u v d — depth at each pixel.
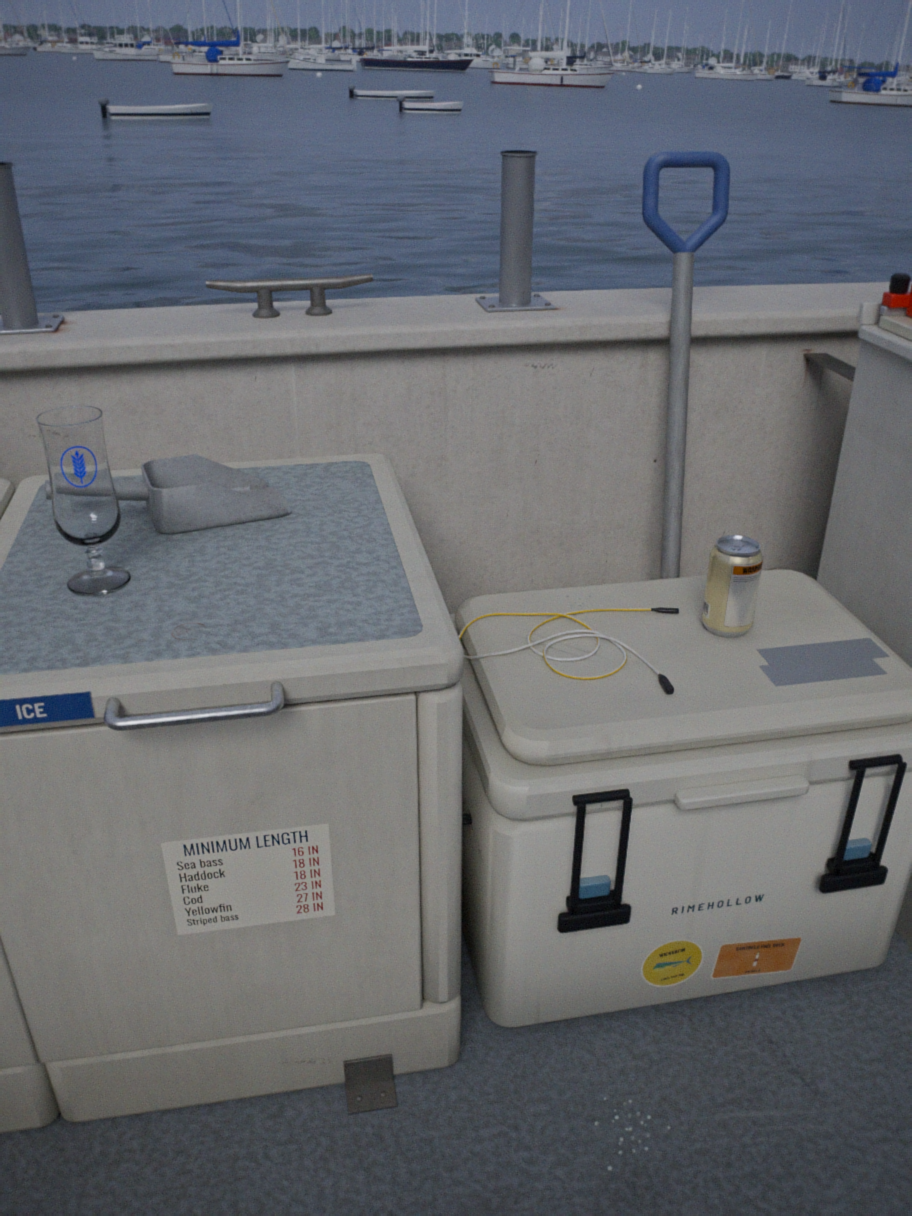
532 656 1.273
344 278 1.533
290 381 1.518
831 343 1.651
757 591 1.291
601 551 1.756
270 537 1.205
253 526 1.234
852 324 1.609
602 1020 1.341
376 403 1.559
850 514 1.506
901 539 1.386
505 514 1.688
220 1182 1.141
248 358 1.467
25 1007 1.095
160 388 1.487
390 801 1.052
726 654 1.278
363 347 1.485
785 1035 1.318
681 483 1.610
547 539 1.725
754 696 1.193
